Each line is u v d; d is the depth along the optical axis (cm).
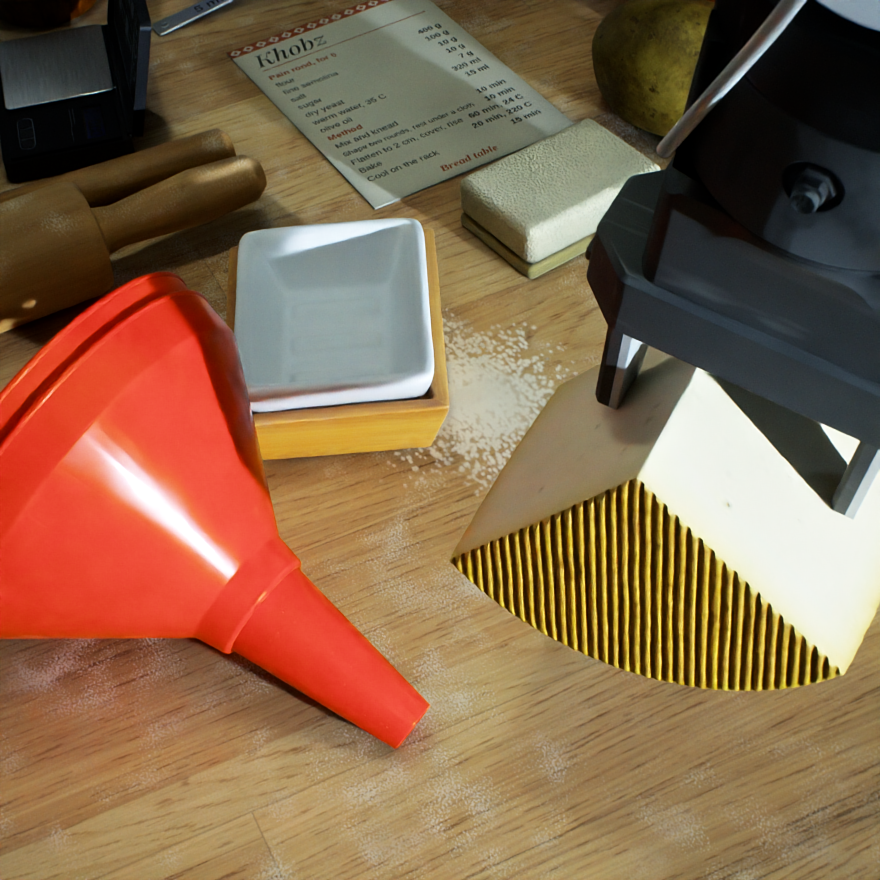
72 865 62.8
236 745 66.0
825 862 60.8
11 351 83.0
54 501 59.5
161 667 68.9
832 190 41.6
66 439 59.1
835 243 43.0
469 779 64.2
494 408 77.9
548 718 65.9
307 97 96.3
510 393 78.5
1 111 95.1
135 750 66.2
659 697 66.3
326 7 103.0
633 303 50.8
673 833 62.0
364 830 63.0
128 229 83.9
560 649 68.2
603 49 89.2
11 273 80.4
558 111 93.6
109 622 63.5
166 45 101.3
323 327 79.4
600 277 51.9
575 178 84.6
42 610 62.4
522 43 98.8
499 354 80.5
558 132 87.5
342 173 91.1
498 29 100.0
